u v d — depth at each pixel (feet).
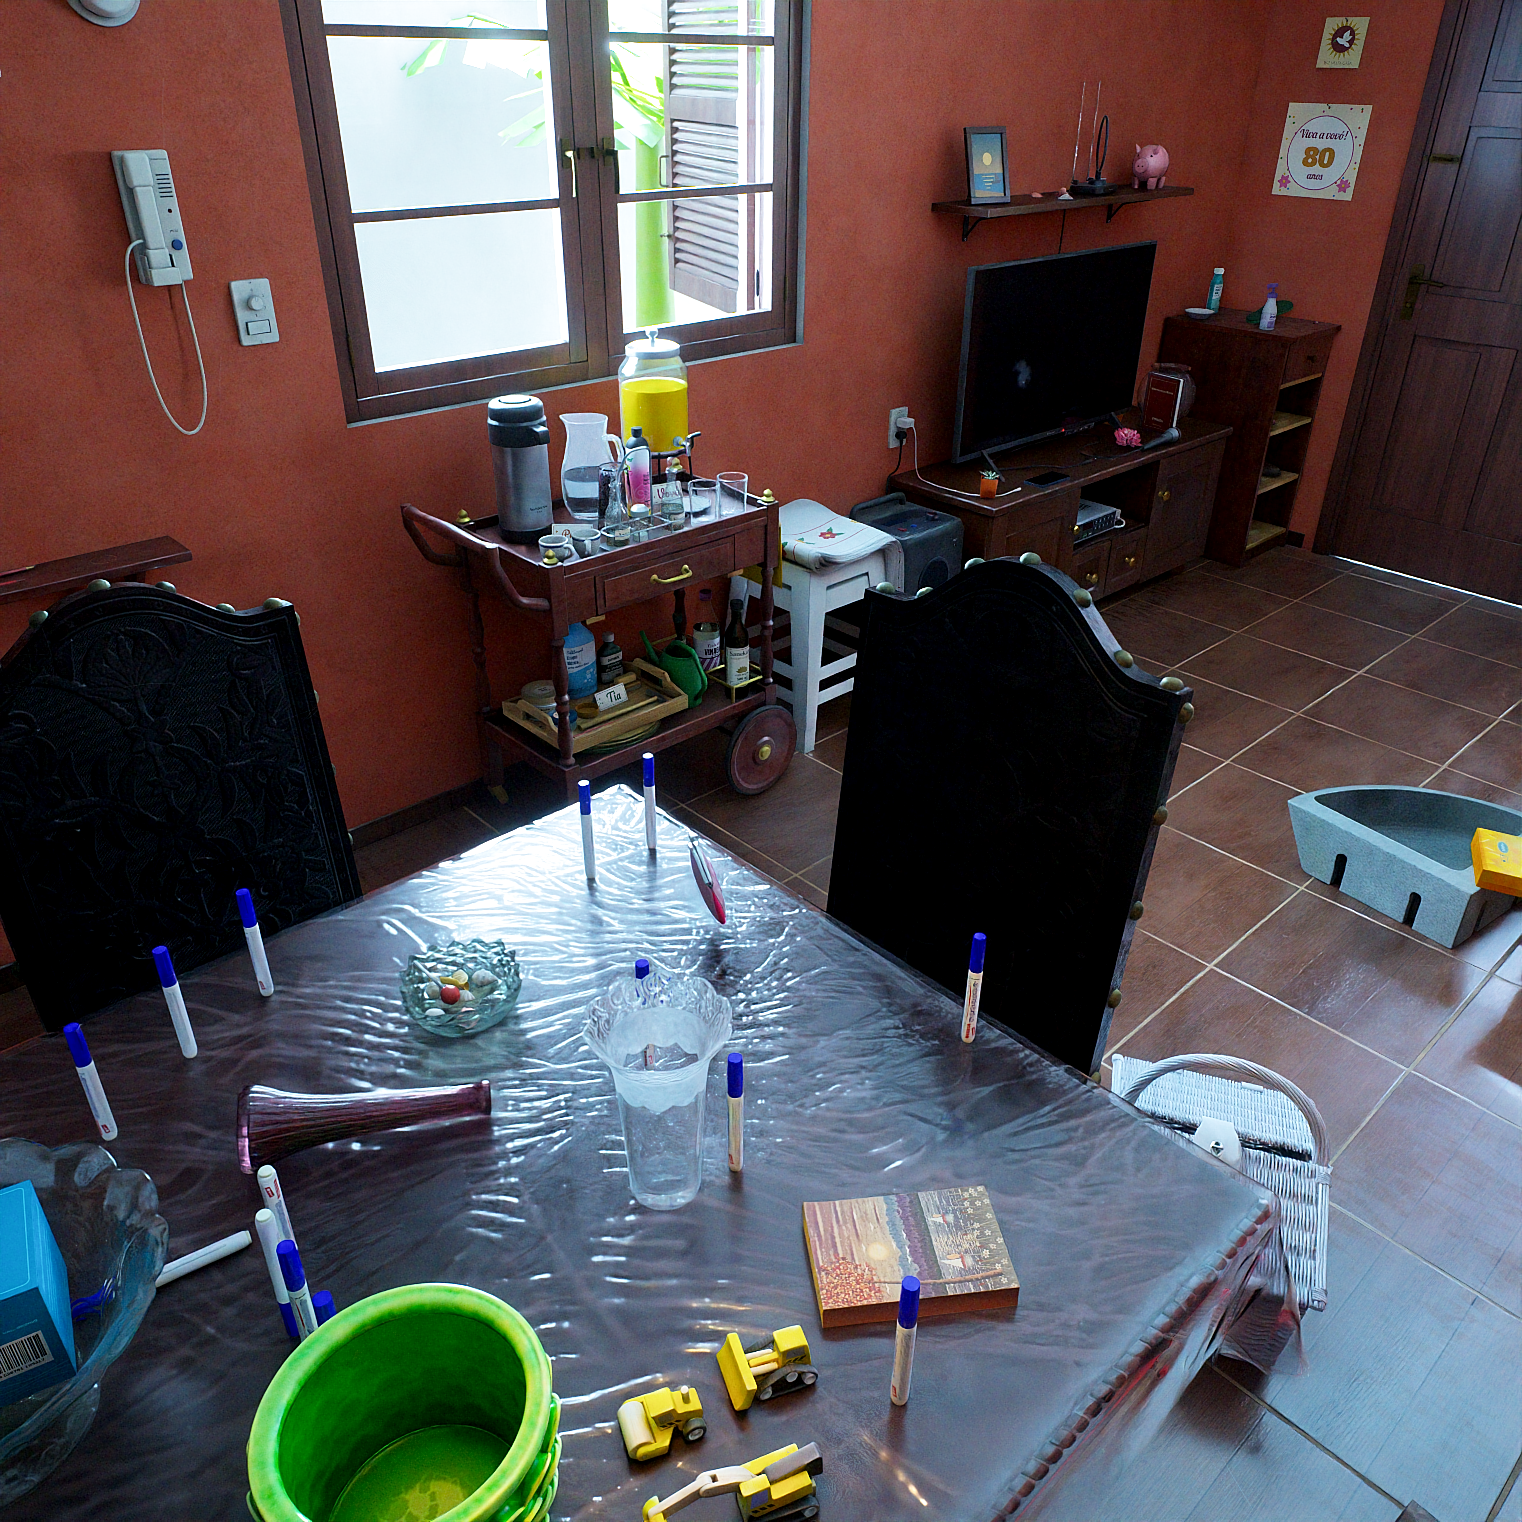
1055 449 13.399
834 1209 3.578
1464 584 14.760
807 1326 3.329
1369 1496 5.435
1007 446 12.687
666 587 9.056
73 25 6.539
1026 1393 3.168
